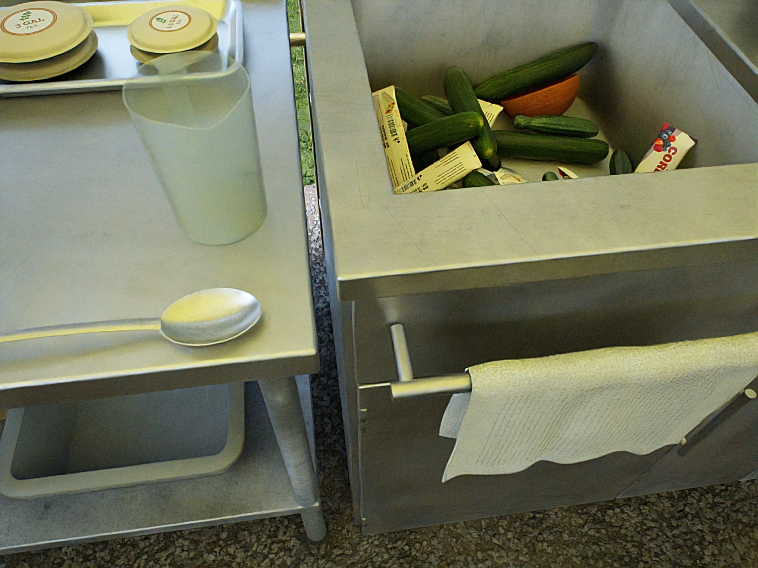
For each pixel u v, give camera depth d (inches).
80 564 43.53
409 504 36.80
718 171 19.68
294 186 24.57
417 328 20.25
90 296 20.94
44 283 21.26
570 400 19.58
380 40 32.98
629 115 32.62
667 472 39.34
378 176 19.26
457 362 22.67
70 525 35.98
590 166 33.81
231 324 20.09
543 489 38.38
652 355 18.76
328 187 18.93
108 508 36.63
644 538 45.31
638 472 38.34
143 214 23.44
